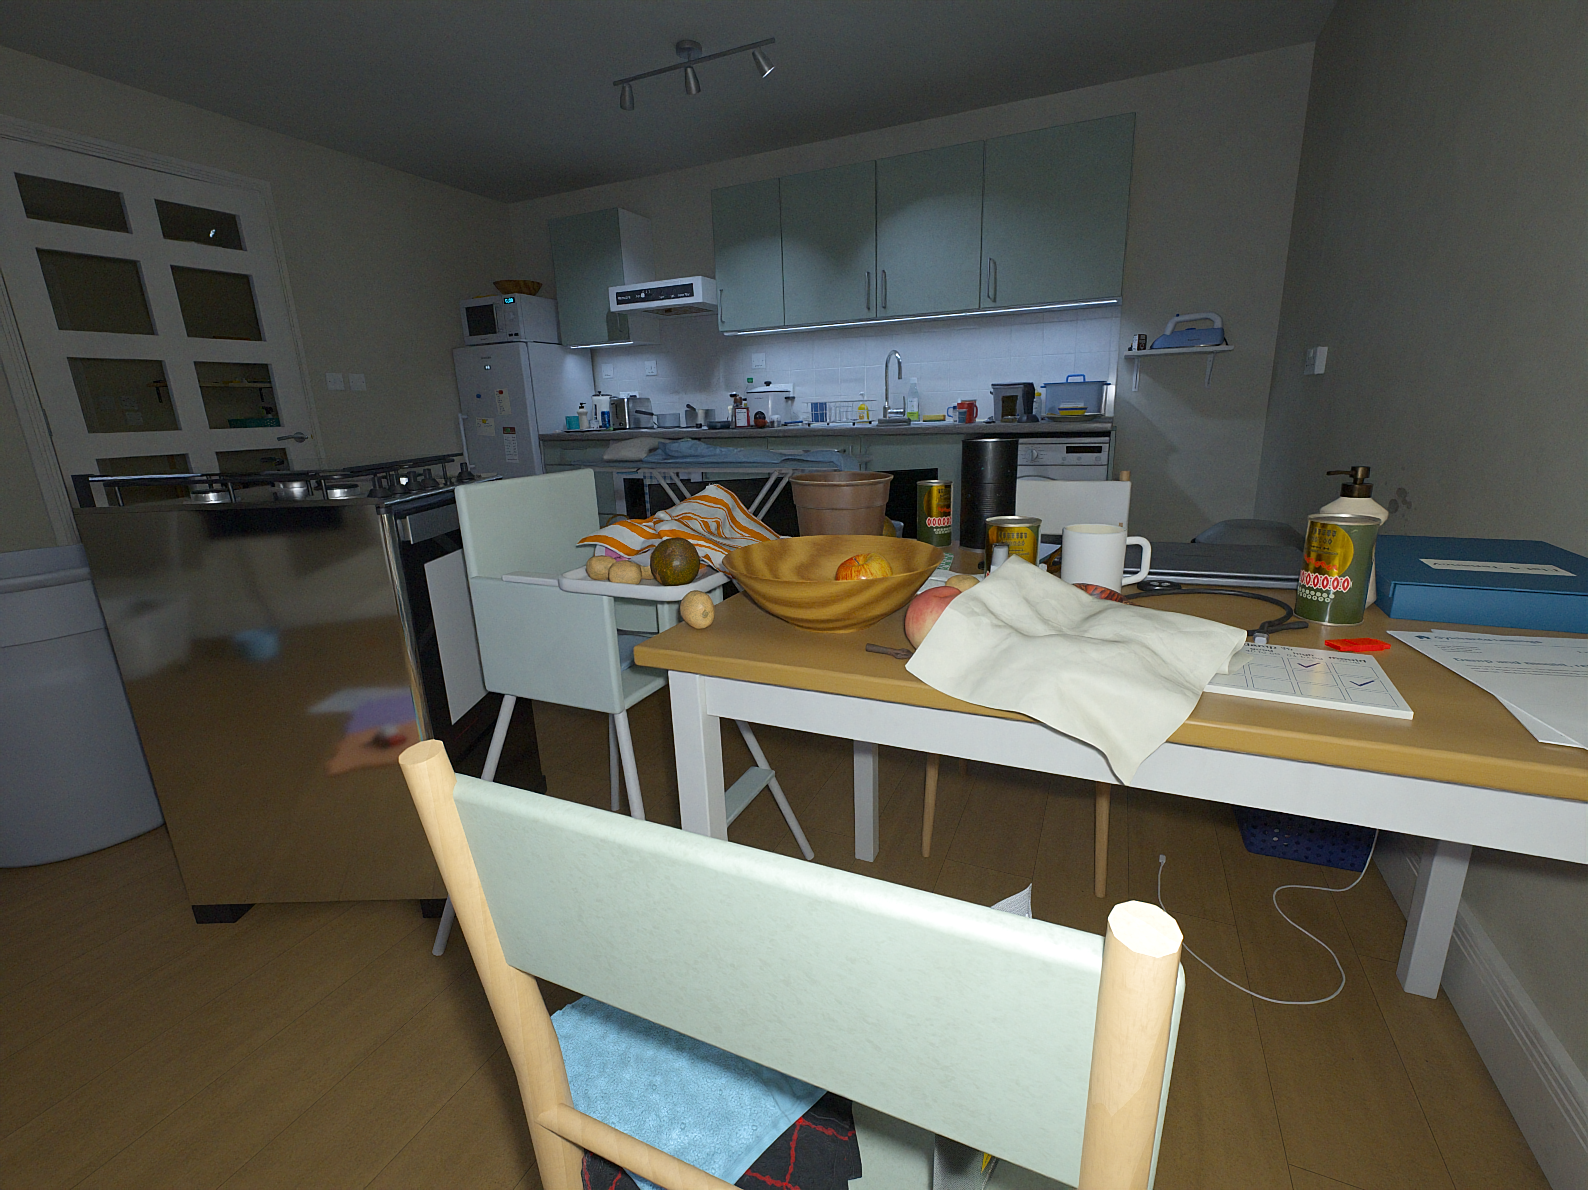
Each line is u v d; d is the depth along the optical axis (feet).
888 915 0.894
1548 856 1.789
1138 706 1.973
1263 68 9.341
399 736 4.419
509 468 13.858
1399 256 5.623
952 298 10.665
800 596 2.539
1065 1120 0.898
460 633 4.857
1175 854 5.159
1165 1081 0.816
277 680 4.326
